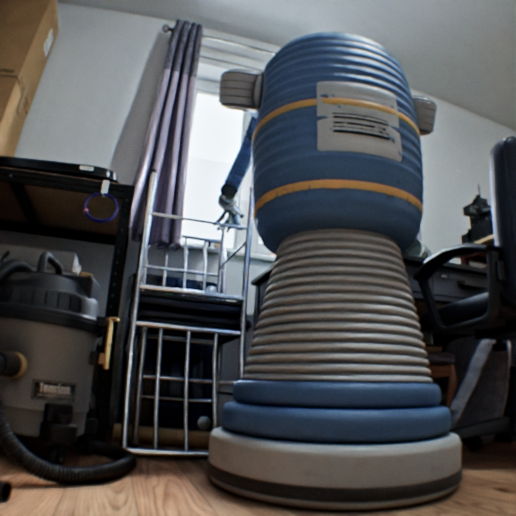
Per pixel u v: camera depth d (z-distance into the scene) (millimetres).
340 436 747
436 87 2955
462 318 1275
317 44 1091
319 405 797
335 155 970
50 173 1430
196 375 1957
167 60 2211
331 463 712
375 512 686
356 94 1015
